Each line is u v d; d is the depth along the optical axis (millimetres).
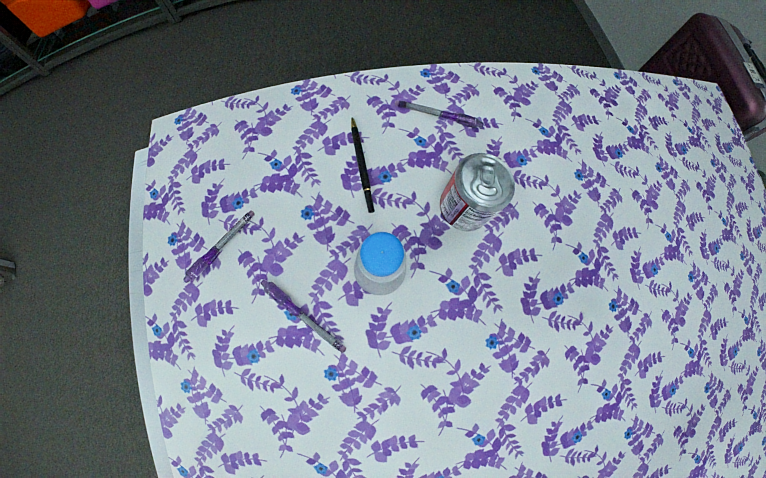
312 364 356
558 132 429
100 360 1098
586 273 385
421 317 371
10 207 1238
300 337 362
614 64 1469
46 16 1124
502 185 311
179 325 360
